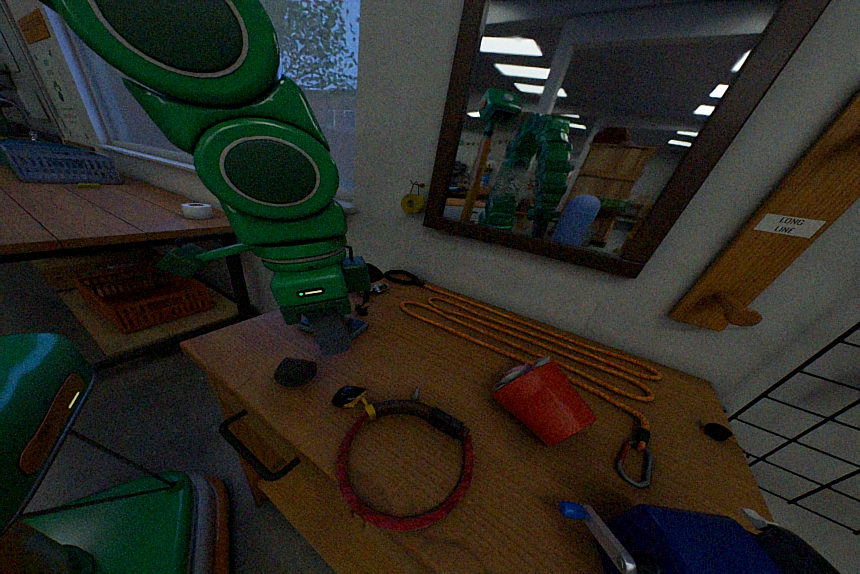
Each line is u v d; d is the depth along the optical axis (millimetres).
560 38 424
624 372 487
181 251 206
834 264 373
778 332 427
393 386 389
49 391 332
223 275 1538
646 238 451
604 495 286
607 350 547
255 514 735
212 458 850
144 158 1429
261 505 755
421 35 538
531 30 439
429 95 573
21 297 1466
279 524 722
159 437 888
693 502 291
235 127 143
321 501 668
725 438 361
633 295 513
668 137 403
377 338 488
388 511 249
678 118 390
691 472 323
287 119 153
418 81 574
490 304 674
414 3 523
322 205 180
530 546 239
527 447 326
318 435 308
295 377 343
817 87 329
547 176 504
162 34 115
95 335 1069
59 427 332
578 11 403
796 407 410
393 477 277
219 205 1250
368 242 831
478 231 603
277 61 138
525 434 343
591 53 412
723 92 360
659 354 527
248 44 129
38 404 310
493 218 587
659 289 488
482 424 348
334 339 265
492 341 525
